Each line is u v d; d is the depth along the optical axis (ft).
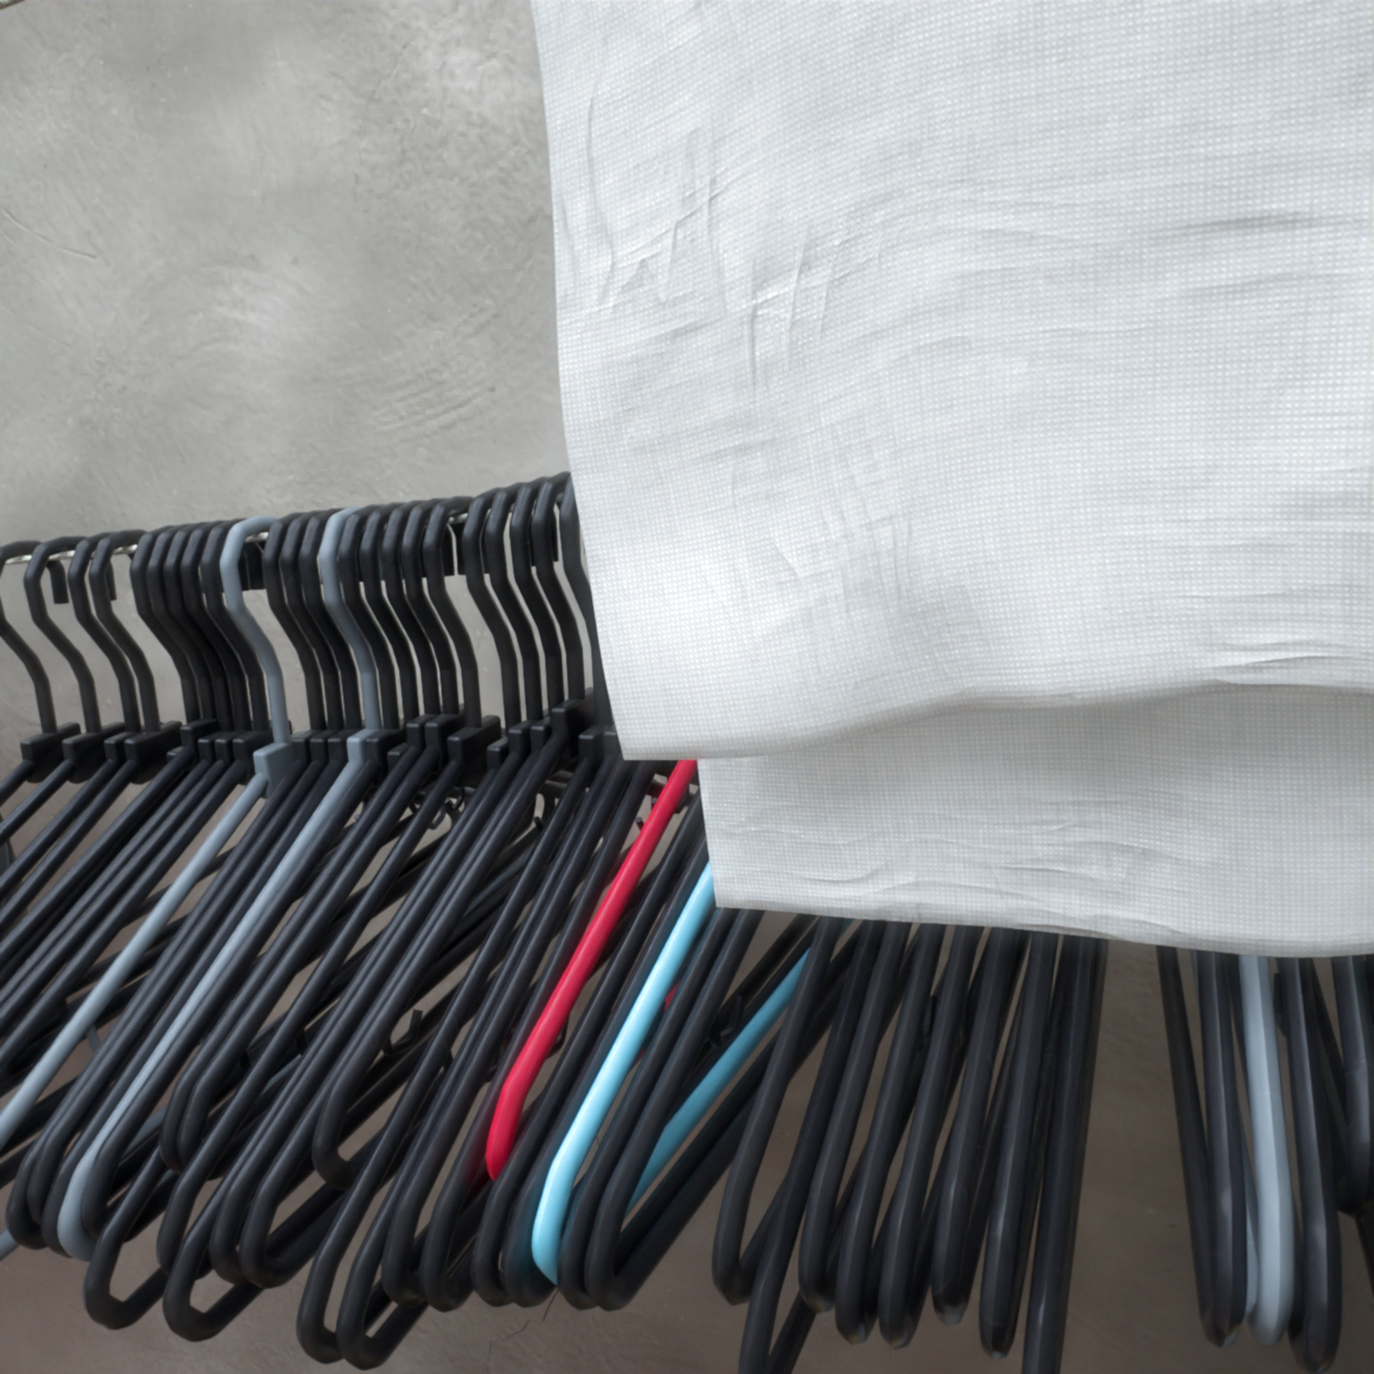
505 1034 1.236
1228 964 1.315
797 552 0.819
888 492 0.782
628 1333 2.954
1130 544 0.726
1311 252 0.659
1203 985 0.962
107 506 2.886
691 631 0.859
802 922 1.737
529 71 2.281
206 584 1.698
